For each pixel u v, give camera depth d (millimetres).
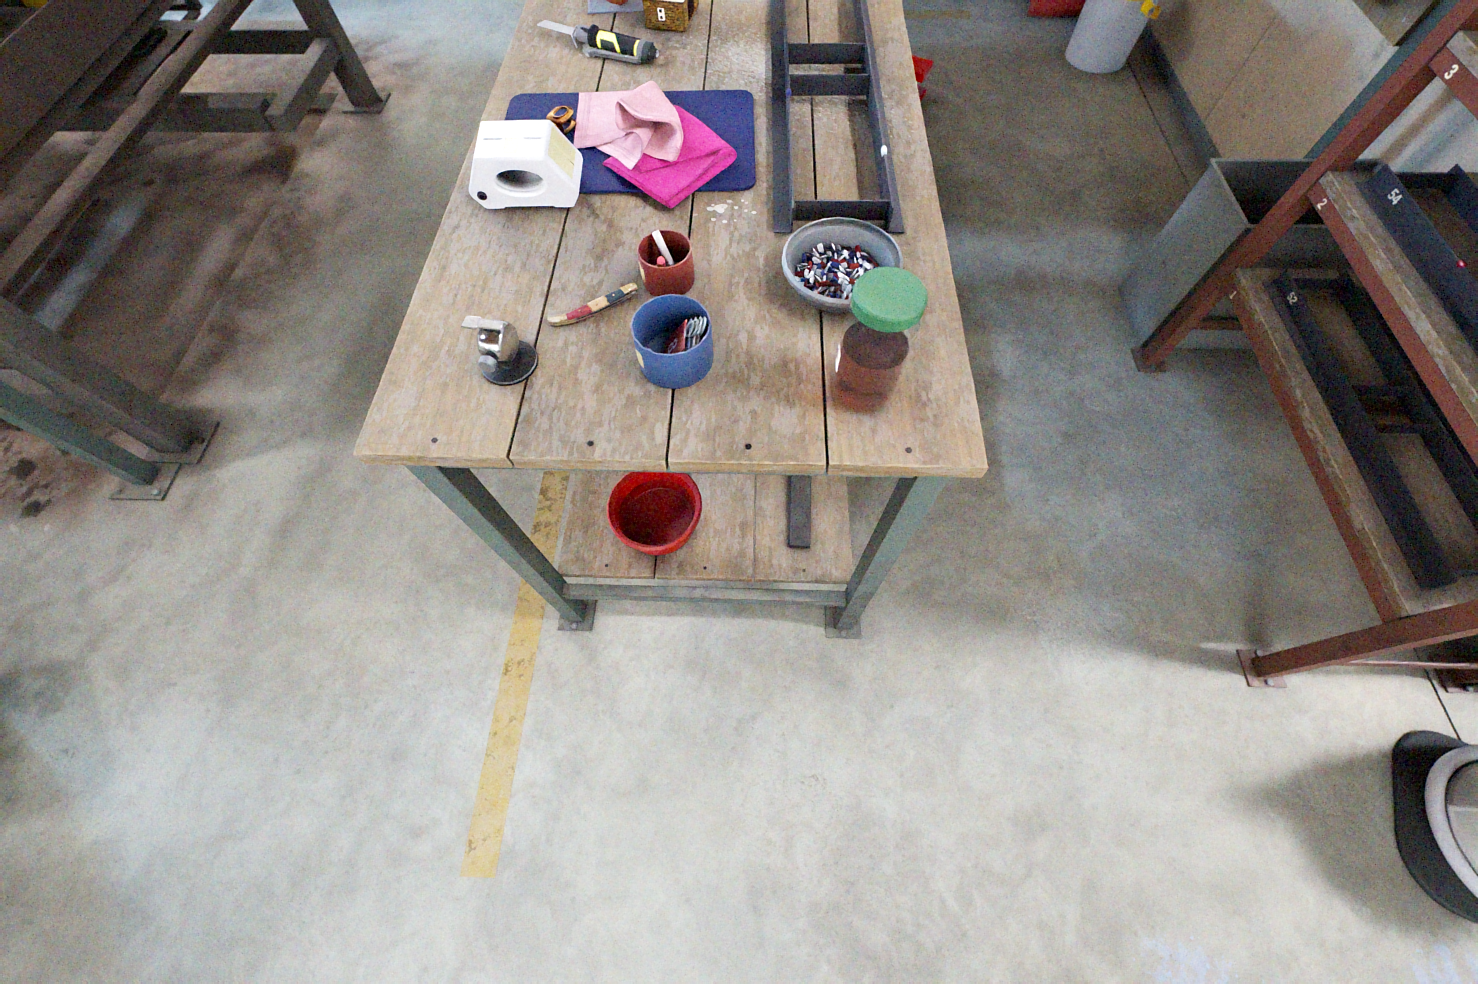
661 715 1272
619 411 671
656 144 851
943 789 1200
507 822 1183
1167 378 1666
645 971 1071
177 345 1846
